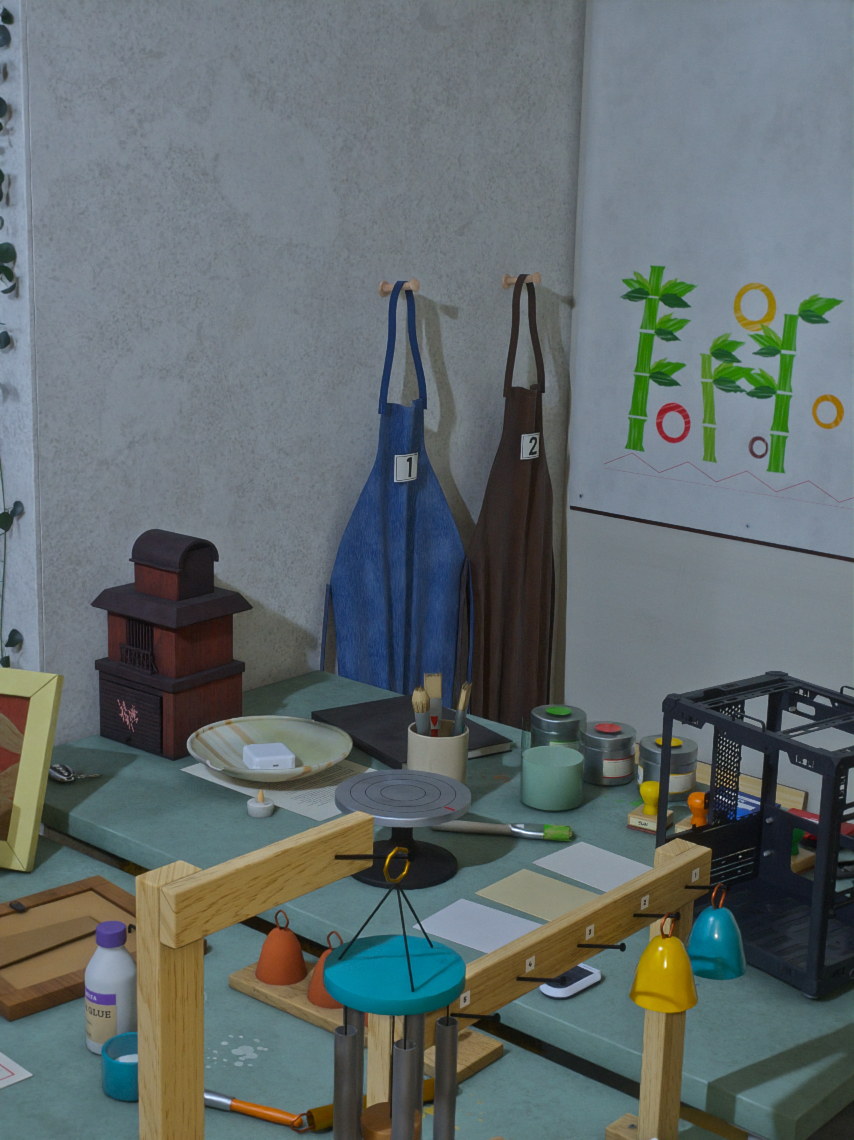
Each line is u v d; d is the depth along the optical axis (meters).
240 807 2.474
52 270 2.578
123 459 2.745
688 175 3.341
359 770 2.633
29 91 2.493
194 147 2.743
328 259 3.015
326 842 1.209
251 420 2.942
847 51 3.086
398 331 3.186
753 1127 1.740
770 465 3.325
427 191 3.179
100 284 2.650
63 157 2.557
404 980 1.177
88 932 2.118
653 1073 1.679
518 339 3.463
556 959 1.463
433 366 3.279
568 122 3.463
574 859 2.318
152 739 2.668
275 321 2.944
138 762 2.644
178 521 2.856
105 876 2.337
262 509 3.000
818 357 3.221
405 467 3.152
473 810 2.487
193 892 1.117
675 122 3.341
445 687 3.381
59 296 2.596
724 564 3.439
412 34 3.076
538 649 3.595
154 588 2.666
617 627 3.639
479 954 2.039
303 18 2.872
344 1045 1.182
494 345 3.408
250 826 2.406
